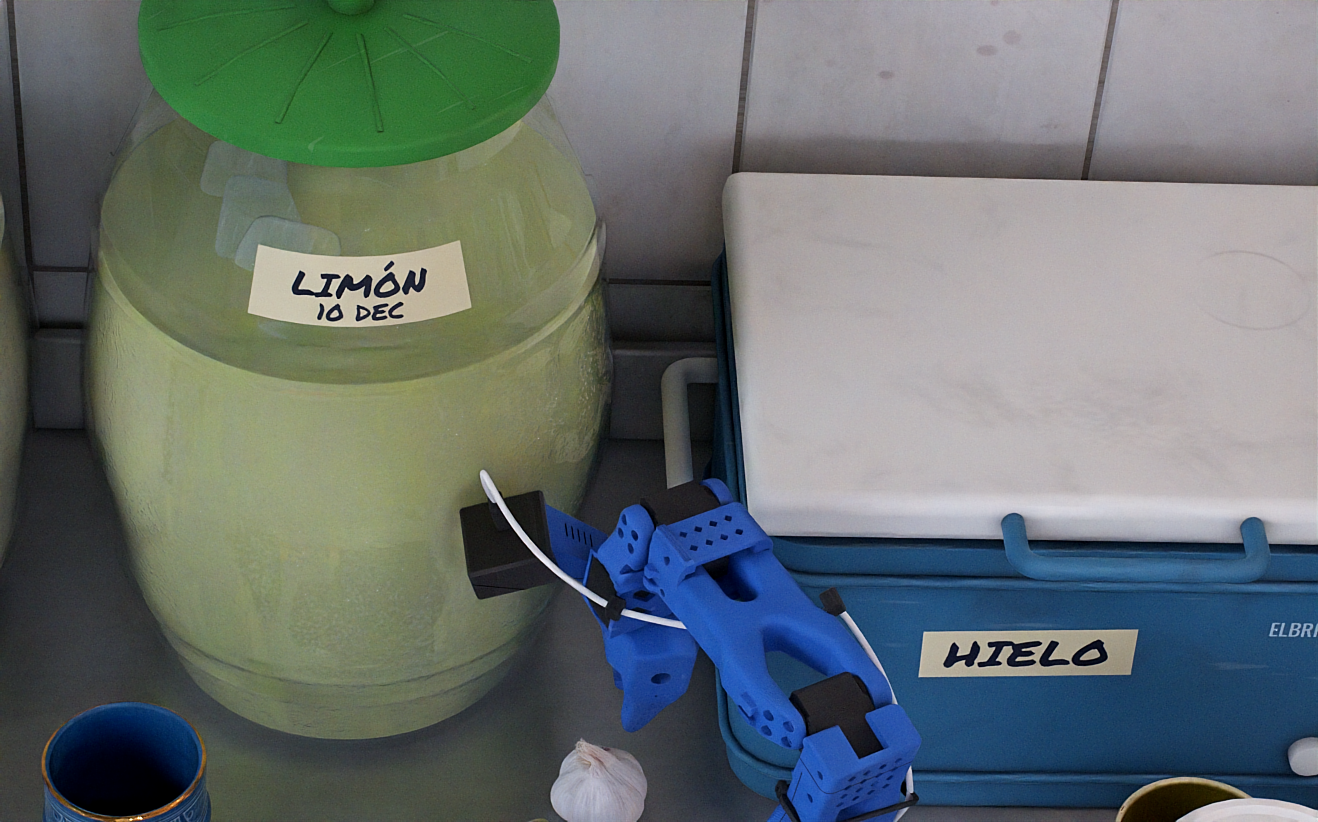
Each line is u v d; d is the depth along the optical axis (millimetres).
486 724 1899
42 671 1907
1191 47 1936
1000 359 1802
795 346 1799
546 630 1956
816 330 1810
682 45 1919
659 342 2042
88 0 1882
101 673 1909
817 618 1607
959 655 1790
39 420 2048
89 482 2023
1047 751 1844
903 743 1558
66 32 1895
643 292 2034
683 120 1953
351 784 1860
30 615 1939
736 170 1980
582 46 1917
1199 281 1861
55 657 1916
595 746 1825
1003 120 1963
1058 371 1798
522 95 1647
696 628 1615
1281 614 1780
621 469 2061
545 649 1945
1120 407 1780
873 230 1876
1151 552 1745
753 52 1925
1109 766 1855
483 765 1876
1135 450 1755
